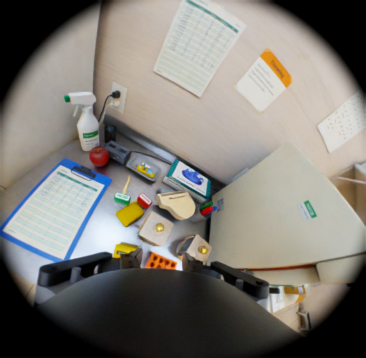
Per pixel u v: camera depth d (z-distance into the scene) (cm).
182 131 48.4
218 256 34.1
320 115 26.6
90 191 31.5
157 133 51.5
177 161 54.1
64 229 21.8
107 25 19.8
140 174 44.6
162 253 33.4
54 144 31.3
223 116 39.6
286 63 20.7
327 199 14.6
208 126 44.1
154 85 35.6
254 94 30.7
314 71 18.7
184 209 38.8
